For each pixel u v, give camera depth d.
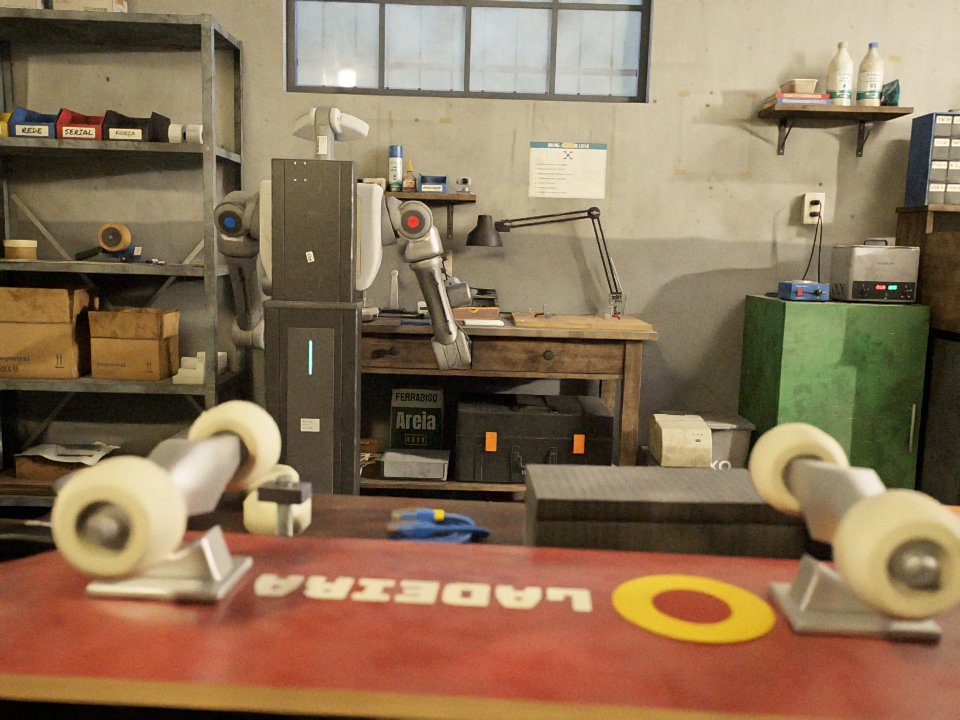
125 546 0.403
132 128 3.078
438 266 2.439
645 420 3.580
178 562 0.485
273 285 2.213
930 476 3.231
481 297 3.389
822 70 3.412
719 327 3.534
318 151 2.355
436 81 4.868
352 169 2.185
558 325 2.935
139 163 3.446
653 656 0.429
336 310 2.211
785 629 0.460
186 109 3.422
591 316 3.241
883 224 3.486
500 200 3.469
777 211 3.478
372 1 3.432
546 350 2.928
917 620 0.387
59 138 3.082
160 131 3.203
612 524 0.631
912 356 3.088
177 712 0.460
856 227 3.487
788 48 3.402
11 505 3.199
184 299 3.513
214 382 3.142
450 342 2.499
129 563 0.400
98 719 0.452
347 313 2.213
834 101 3.288
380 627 0.450
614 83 4.872
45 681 0.402
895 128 3.440
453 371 2.938
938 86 3.422
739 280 3.511
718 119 3.433
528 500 0.688
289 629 0.445
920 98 3.427
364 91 3.467
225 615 0.458
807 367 3.092
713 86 3.418
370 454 3.341
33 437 3.565
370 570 0.525
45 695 0.403
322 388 2.232
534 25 4.833
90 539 0.392
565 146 3.443
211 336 3.121
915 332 3.078
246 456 0.556
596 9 3.439
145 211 3.469
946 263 3.054
